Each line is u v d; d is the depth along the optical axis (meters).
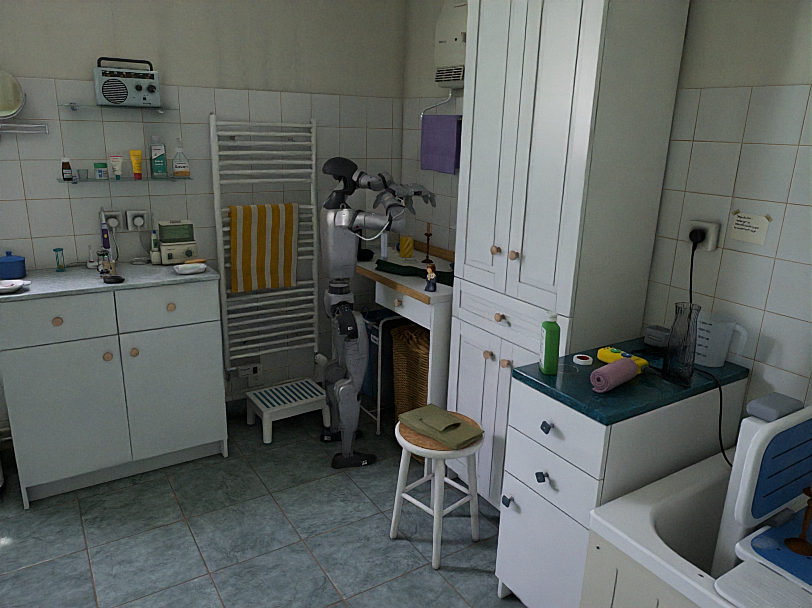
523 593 1.809
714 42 1.752
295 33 2.771
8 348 2.127
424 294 2.365
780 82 1.617
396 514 2.177
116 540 2.162
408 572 2.050
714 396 1.696
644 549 1.324
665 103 1.838
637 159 1.835
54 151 2.381
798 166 1.599
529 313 2.002
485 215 2.131
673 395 1.580
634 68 1.727
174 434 2.535
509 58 1.938
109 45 2.396
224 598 1.913
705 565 1.614
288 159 2.897
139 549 2.118
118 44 2.411
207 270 2.511
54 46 2.302
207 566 2.048
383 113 3.103
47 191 2.403
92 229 2.524
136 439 2.454
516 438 1.744
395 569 2.060
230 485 2.504
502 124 2.004
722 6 1.720
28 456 2.252
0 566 2.019
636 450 1.552
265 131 2.804
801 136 1.584
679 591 1.257
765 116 1.653
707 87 1.786
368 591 1.959
